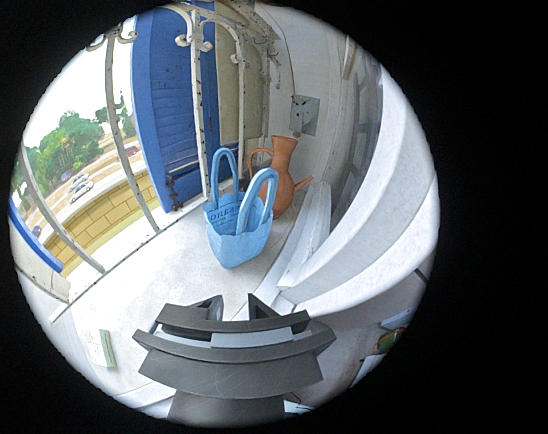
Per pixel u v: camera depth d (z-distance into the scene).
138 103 0.185
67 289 0.134
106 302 0.171
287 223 0.374
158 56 0.120
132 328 0.144
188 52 0.163
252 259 0.289
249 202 0.142
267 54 0.163
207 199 0.306
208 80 0.273
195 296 0.224
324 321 0.580
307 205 0.364
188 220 0.397
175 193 0.414
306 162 0.455
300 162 0.475
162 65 0.151
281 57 0.204
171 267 0.274
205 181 0.278
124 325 0.143
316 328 0.643
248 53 0.158
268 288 0.190
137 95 0.169
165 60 0.145
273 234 0.345
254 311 0.075
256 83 0.255
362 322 0.266
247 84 0.237
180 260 0.290
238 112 0.276
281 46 0.155
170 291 0.228
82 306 0.128
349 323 0.369
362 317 0.270
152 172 0.323
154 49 0.094
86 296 0.157
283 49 0.165
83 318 0.103
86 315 0.115
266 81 0.247
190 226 0.377
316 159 0.415
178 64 0.182
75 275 0.200
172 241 0.334
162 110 0.249
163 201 0.400
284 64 0.225
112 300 0.181
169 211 0.439
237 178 0.242
